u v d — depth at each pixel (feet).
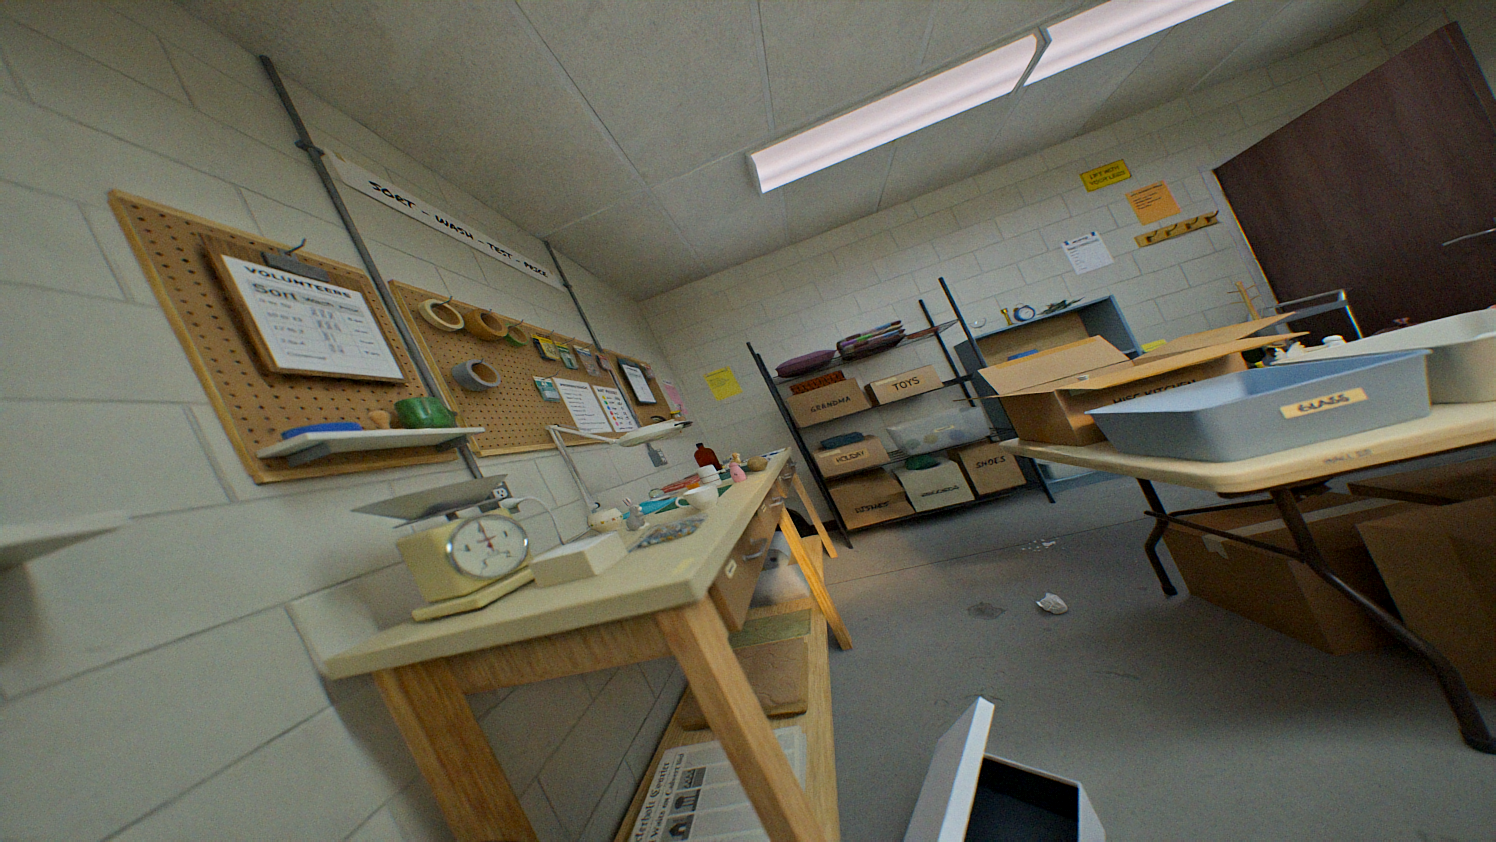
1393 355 2.023
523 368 4.240
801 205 7.422
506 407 3.722
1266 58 7.047
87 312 1.711
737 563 2.211
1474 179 5.019
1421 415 1.948
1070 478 7.584
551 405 4.389
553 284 5.925
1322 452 1.907
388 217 3.549
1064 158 7.954
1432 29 6.515
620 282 8.364
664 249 7.566
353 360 2.508
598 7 3.379
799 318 9.094
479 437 3.267
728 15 3.742
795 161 5.760
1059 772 2.630
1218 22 5.772
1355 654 2.841
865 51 4.553
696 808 2.516
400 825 1.862
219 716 1.547
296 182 2.888
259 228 2.510
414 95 3.644
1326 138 6.022
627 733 3.333
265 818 1.536
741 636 4.704
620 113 4.434
